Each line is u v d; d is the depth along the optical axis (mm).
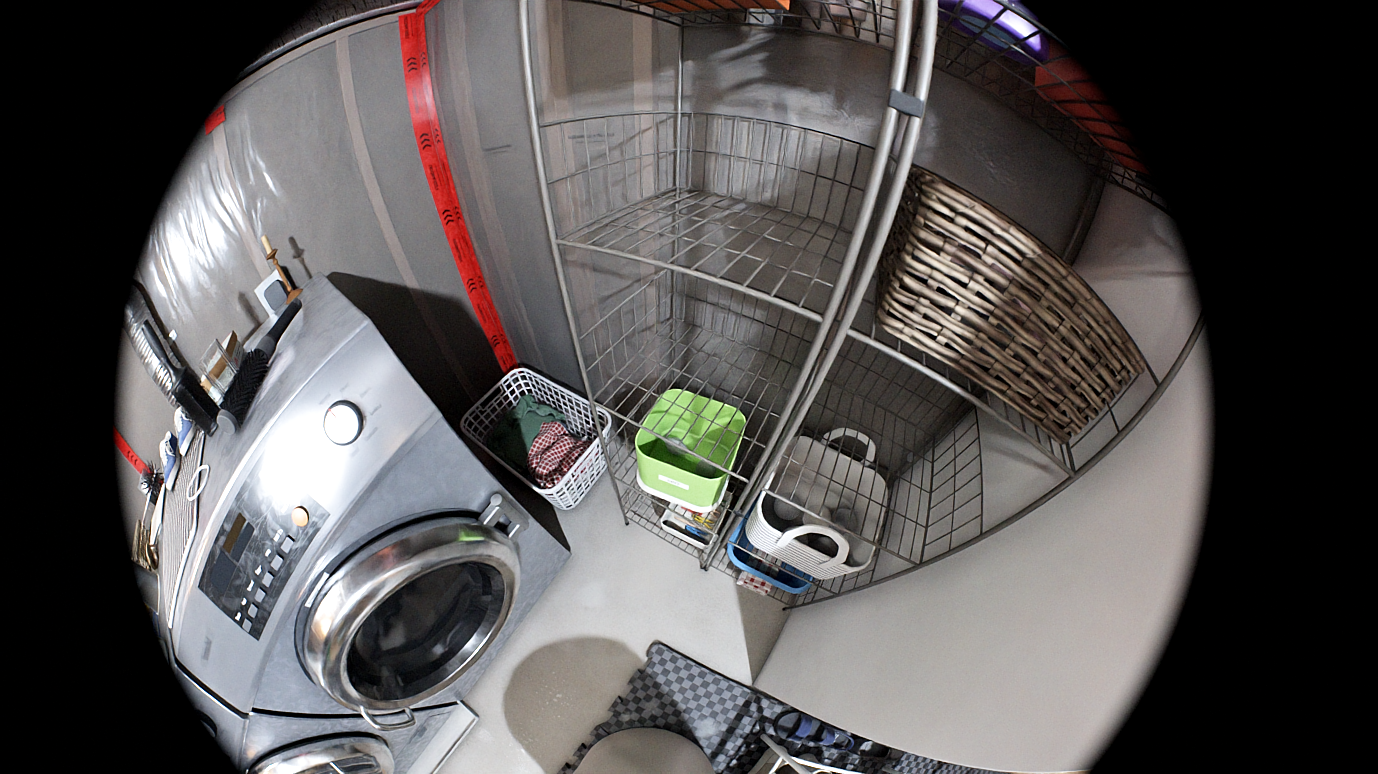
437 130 573
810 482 794
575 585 1000
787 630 854
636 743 567
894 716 241
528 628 899
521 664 821
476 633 600
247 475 158
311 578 223
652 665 830
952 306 177
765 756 611
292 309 287
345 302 316
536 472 1087
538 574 861
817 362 441
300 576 205
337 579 257
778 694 605
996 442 336
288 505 205
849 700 357
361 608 267
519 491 1201
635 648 881
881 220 157
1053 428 159
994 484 309
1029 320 134
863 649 428
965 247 247
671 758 483
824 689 449
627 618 940
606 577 1021
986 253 131
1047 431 165
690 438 879
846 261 193
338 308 309
